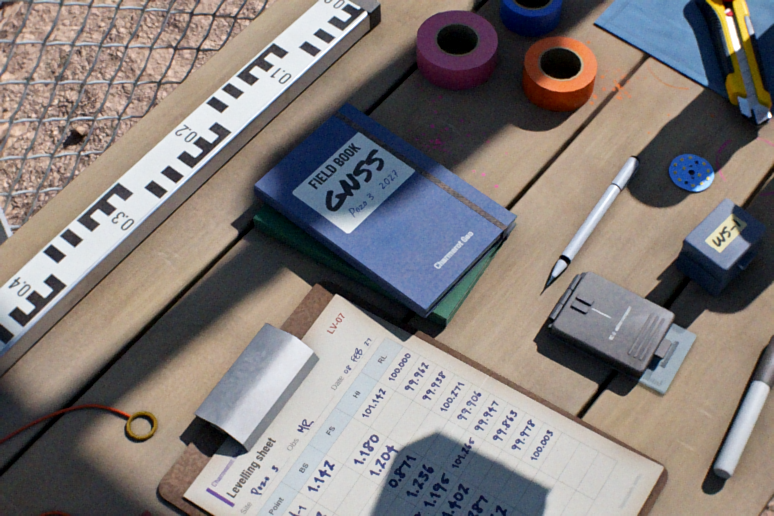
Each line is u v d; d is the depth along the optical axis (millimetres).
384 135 1155
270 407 1031
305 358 1053
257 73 1198
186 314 1094
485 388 1046
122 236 1106
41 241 1134
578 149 1178
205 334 1083
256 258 1122
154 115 1207
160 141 1160
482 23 1223
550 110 1202
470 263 1084
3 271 1118
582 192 1153
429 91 1216
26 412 1046
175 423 1040
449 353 1067
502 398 1041
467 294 1098
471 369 1056
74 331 1086
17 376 1064
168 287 1108
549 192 1154
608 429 1032
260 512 993
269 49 1213
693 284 1101
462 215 1109
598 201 1148
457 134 1189
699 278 1092
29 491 1010
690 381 1053
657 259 1115
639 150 1177
